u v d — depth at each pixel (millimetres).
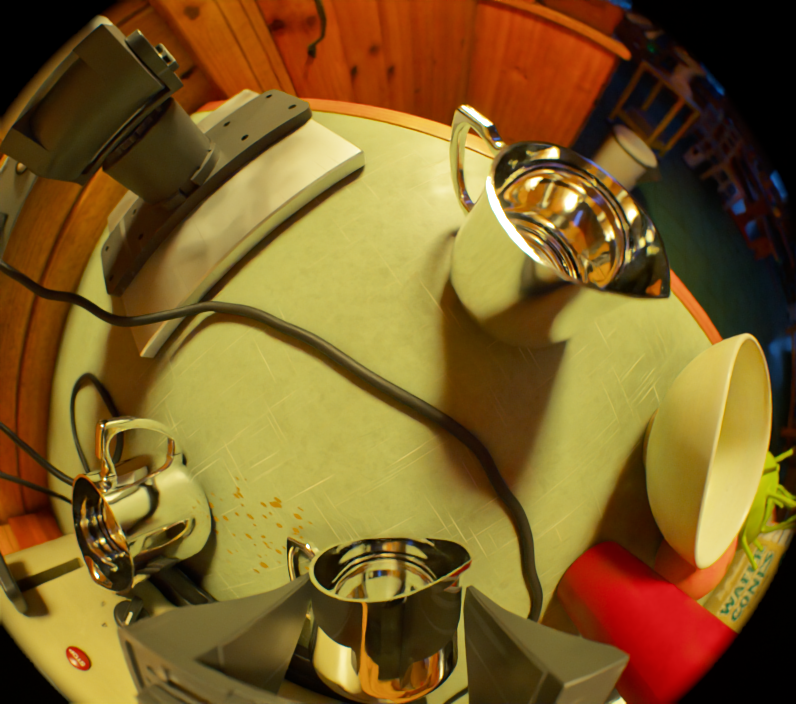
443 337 131
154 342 140
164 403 148
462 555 92
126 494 86
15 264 83
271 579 133
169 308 137
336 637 67
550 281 61
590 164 61
